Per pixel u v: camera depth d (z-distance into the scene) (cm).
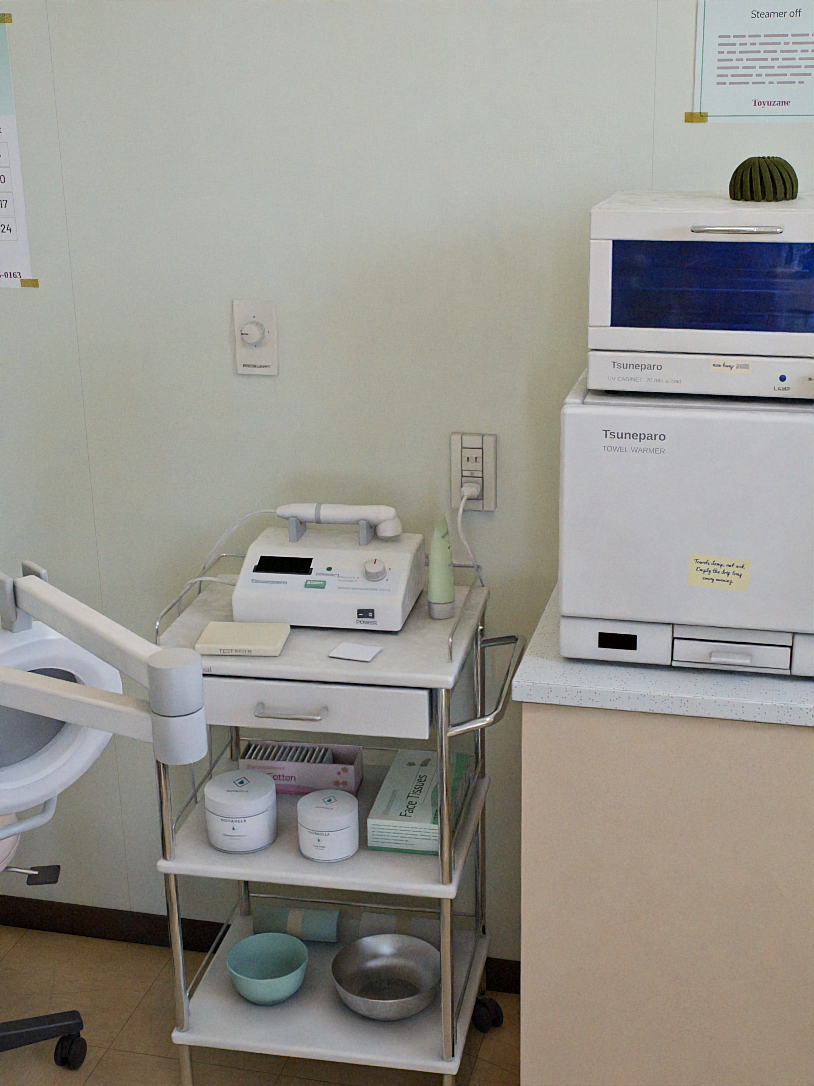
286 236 226.2
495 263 219.7
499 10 208.2
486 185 216.4
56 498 250.6
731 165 207.2
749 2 199.9
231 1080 238.7
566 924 201.7
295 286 228.4
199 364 236.4
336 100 217.8
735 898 194.2
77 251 235.4
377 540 220.1
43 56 226.6
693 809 191.6
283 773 230.5
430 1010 226.8
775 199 184.2
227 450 240.0
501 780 246.9
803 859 190.1
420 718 197.3
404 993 230.3
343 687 198.2
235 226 227.7
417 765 229.0
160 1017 254.6
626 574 187.4
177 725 108.4
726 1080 203.4
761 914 194.0
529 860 199.9
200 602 222.8
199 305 233.2
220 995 231.4
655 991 201.6
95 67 225.1
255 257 228.5
